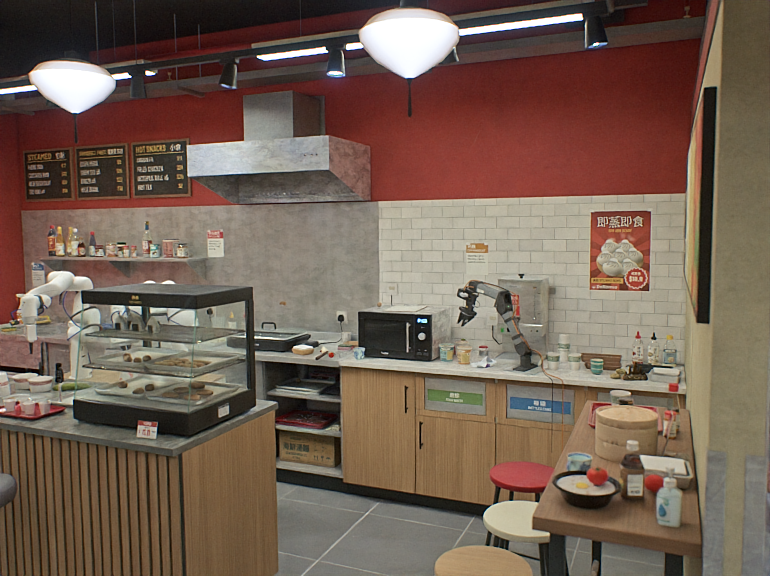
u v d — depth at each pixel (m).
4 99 5.873
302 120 4.567
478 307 4.449
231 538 2.813
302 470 4.405
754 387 1.528
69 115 5.778
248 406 2.947
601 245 4.105
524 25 3.175
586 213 4.126
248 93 5.040
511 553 2.205
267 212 5.048
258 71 4.455
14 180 6.025
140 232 5.557
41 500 2.803
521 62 4.220
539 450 3.743
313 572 3.347
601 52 4.028
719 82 1.512
